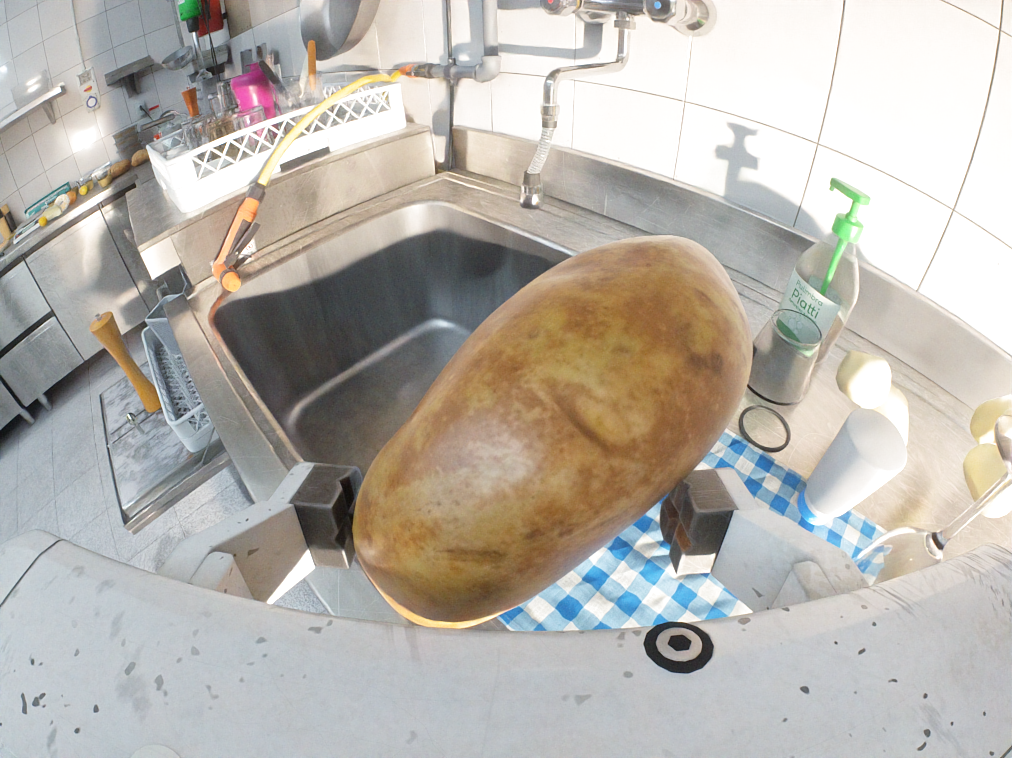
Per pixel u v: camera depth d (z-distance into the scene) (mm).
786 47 383
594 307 71
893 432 257
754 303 557
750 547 73
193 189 584
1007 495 201
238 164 624
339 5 837
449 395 74
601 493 64
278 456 398
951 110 268
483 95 786
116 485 782
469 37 714
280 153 631
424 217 834
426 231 855
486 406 67
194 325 553
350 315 842
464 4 668
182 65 1280
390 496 72
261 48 1201
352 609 293
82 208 1304
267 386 749
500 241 753
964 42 202
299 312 752
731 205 558
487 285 847
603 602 298
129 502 726
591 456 63
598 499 64
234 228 616
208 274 655
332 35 898
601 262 83
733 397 72
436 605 70
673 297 71
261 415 435
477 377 72
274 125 802
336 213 793
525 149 769
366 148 763
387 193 841
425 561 67
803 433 398
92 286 1522
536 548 65
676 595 297
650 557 321
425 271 917
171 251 582
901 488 336
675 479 72
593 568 318
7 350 1245
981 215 300
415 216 829
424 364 921
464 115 854
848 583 53
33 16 798
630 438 64
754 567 72
